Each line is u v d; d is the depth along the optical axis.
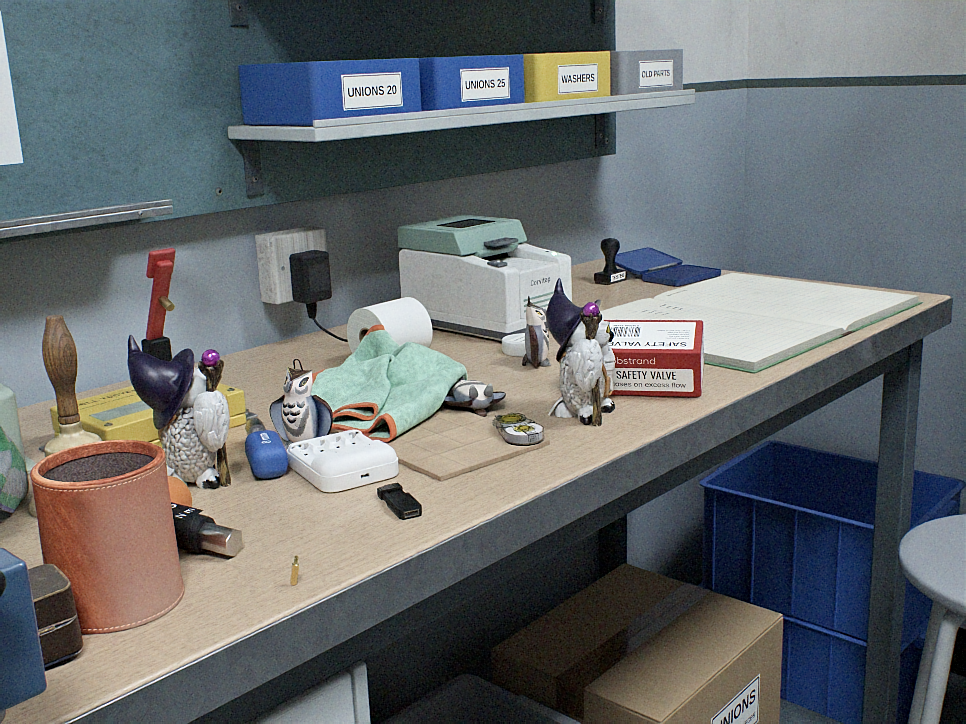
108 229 1.224
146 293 1.272
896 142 2.011
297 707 0.761
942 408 2.061
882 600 1.628
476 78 1.345
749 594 2.006
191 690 0.651
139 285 1.264
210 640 0.669
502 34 1.594
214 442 0.888
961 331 2.005
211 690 0.662
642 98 1.592
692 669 1.536
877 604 1.636
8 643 0.518
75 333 1.214
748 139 2.218
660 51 1.624
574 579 2.012
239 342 1.379
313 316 1.370
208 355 0.877
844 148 2.082
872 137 2.040
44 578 0.651
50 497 0.664
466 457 0.949
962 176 1.943
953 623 1.293
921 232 2.015
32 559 0.792
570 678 1.526
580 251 1.873
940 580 1.290
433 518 0.836
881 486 1.589
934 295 1.510
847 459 2.118
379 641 0.819
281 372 1.256
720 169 2.169
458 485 0.899
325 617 0.722
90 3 1.132
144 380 0.883
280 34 1.310
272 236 1.336
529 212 1.757
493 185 1.684
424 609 0.851
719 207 2.188
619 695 1.481
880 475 1.586
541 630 1.657
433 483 0.906
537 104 1.422
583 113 1.496
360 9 1.394
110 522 0.667
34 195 1.119
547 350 1.236
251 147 1.300
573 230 1.849
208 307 1.337
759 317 1.375
